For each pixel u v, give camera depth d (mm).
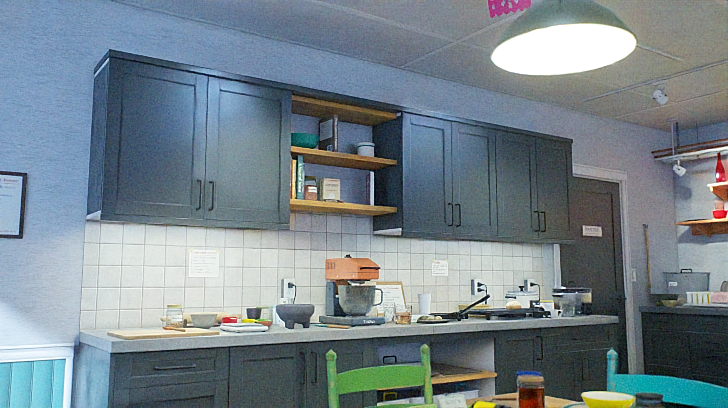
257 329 3052
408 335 3479
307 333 3109
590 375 4319
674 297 5709
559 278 5184
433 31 3813
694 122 5991
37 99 3142
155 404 2697
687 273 5842
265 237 3748
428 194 4081
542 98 5207
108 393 2591
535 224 4616
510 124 5063
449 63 4372
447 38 3911
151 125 3123
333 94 3725
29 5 3166
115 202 2983
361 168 4157
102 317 3198
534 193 4645
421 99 4561
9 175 3036
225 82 3361
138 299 3305
